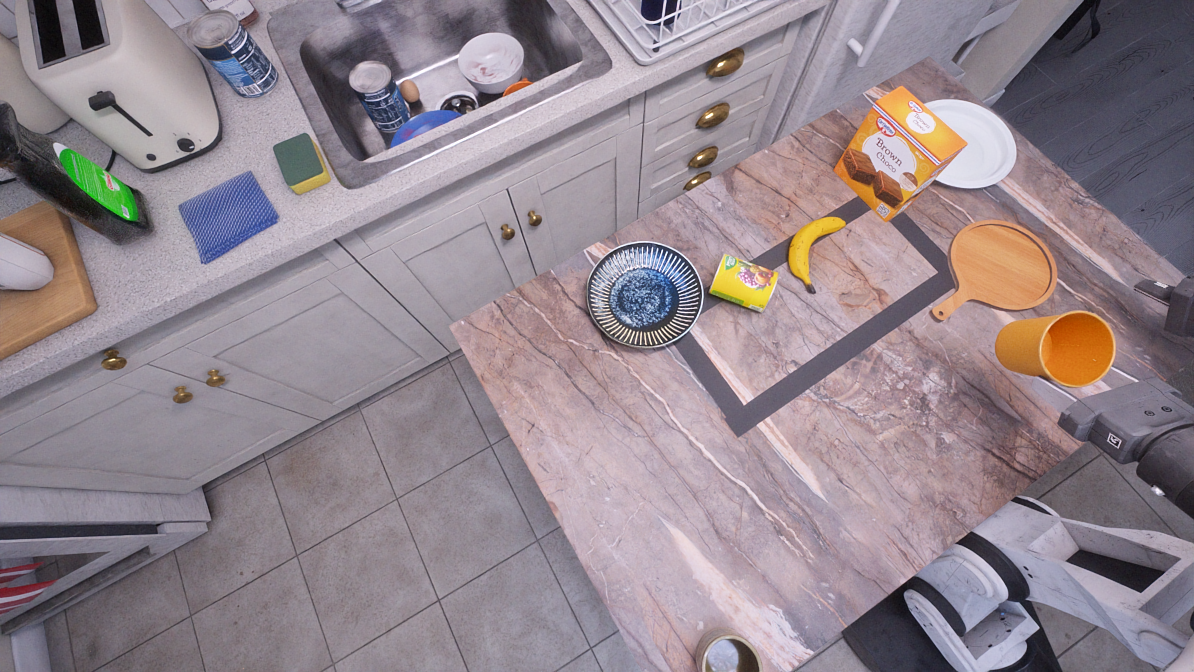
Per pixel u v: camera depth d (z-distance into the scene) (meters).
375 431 1.646
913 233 0.959
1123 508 1.505
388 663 1.422
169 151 0.865
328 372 1.344
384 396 1.687
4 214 0.873
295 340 1.157
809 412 0.850
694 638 0.743
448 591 1.480
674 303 0.915
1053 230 0.954
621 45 0.965
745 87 1.236
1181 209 1.839
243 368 1.141
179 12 1.003
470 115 0.918
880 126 0.863
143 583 1.511
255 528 1.555
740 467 0.823
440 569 1.501
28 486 1.095
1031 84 2.053
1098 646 1.388
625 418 0.856
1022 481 0.804
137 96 0.776
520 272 1.409
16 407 0.904
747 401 0.860
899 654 1.250
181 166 0.897
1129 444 0.547
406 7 1.054
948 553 0.946
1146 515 1.496
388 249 1.049
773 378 0.872
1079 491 1.524
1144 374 0.856
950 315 0.902
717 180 1.013
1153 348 0.871
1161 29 2.132
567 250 1.458
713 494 0.810
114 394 0.992
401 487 1.584
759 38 1.108
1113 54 2.094
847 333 0.896
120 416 1.066
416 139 0.903
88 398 0.965
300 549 1.530
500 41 1.147
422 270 1.183
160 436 1.198
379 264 1.074
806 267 0.916
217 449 1.382
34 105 0.886
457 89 1.171
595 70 0.942
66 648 1.458
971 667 1.107
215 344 1.021
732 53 1.081
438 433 1.638
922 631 1.265
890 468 0.816
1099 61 2.084
